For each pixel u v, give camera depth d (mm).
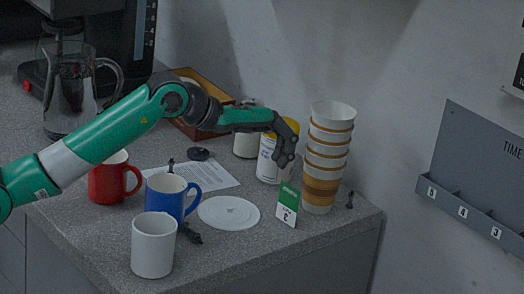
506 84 1605
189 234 1746
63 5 2045
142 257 1608
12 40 2480
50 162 1601
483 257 1786
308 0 2011
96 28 2284
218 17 2279
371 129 1948
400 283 1983
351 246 1919
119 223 1773
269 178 1966
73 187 1867
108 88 2229
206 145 2093
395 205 1942
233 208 1845
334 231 1855
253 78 2223
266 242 1777
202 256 1711
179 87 1614
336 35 1967
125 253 1690
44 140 2022
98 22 2270
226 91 2321
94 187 1807
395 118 1886
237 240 1771
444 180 1816
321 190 1853
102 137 1607
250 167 2028
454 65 1737
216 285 1693
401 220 1938
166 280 1633
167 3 2439
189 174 1968
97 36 2289
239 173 1999
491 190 1731
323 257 1872
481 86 1699
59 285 1882
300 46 2065
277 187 1966
